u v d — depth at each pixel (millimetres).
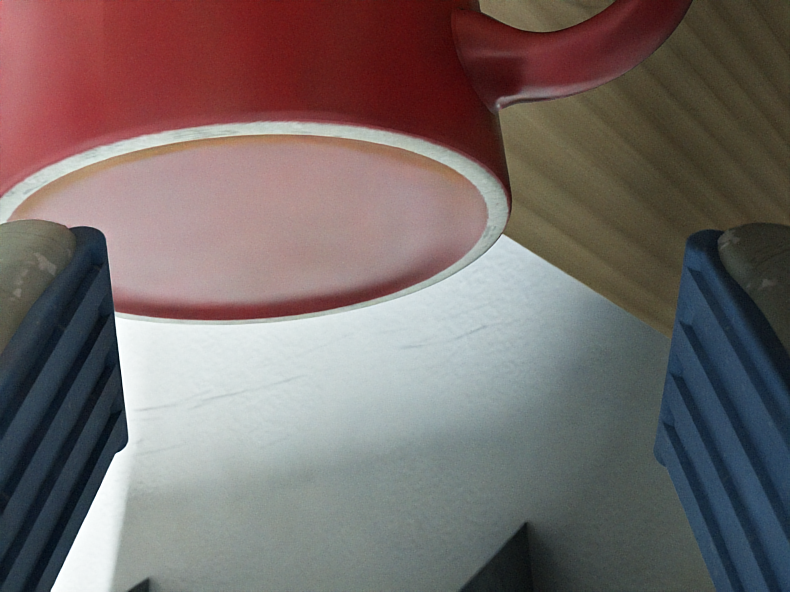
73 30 173
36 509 93
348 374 1255
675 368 97
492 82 172
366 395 1232
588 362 1078
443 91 166
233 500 1306
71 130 166
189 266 207
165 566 1342
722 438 85
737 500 83
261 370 1333
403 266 207
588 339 1085
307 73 159
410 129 160
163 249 200
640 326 1053
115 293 217
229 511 1306
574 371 1085
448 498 1135
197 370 1395
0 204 180
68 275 99
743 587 82
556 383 1094
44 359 92
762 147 379
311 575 1212
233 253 202
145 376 1446
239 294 219
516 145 379
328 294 218
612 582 1000
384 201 183
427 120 162
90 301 101
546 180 402
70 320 97
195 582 1307
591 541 1025
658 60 330
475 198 179
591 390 1068
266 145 166
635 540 998
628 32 161
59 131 168
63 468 97
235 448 1326
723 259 89
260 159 170
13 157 175
